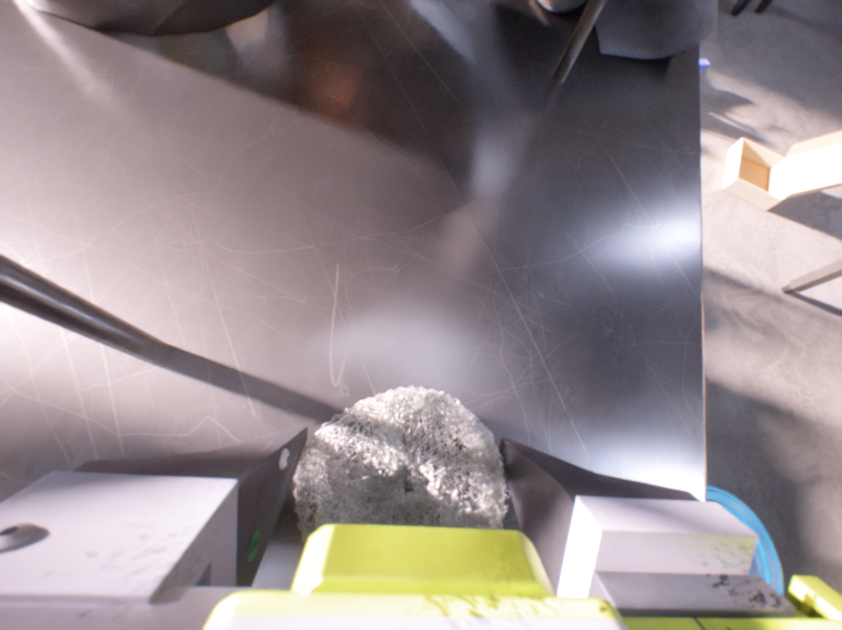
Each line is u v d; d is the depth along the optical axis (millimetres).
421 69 235
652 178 235
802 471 1122
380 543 50
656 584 75
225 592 55
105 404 138
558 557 91
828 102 1928
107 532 61
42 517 63
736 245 1427
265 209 180
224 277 164
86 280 153
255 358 153
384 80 226
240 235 172
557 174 222
